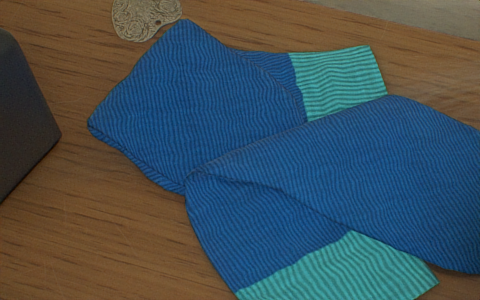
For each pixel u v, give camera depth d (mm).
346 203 405
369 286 390
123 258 404
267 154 405
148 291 396
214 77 443
